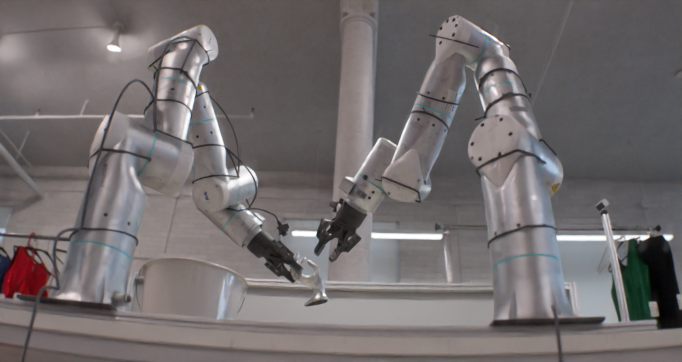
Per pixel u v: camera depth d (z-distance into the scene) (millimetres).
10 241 6210
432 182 6646
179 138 1101
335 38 4793
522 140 965
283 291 2157
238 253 6146
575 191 6550
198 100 1360
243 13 4557
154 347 766
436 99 1273
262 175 6725
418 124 1287
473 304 2109
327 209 6454
